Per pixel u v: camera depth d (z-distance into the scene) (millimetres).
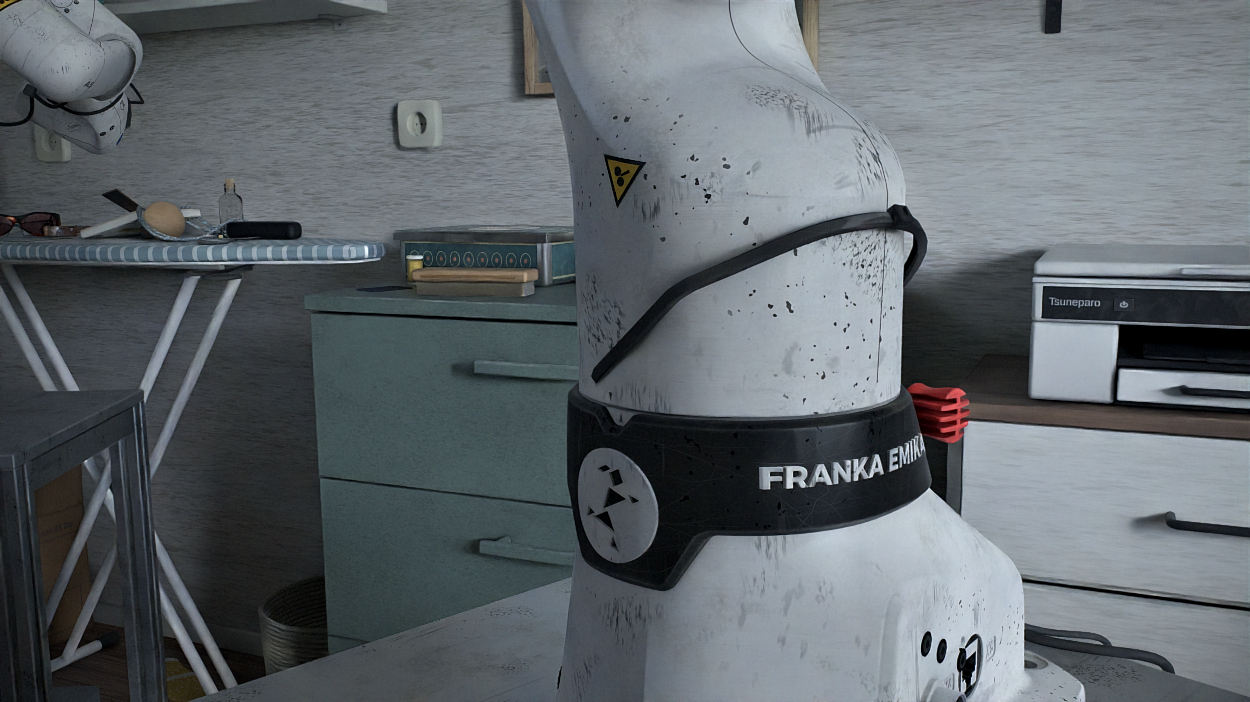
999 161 1580
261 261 1722
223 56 2120
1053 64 1533
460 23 1901
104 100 1385
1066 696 443
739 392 336
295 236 1859
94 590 2180
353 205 2047
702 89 347
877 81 1632
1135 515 1224
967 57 1577
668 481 342
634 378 350
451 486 1520
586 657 378
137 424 1591
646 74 352
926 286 1646
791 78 366
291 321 2146
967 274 1620
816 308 335
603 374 360
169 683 2148
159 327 2290
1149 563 1226
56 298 2401
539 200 1888
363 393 1558
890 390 361
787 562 343
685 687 350
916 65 1607
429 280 1532
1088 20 1508
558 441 1441
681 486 341
